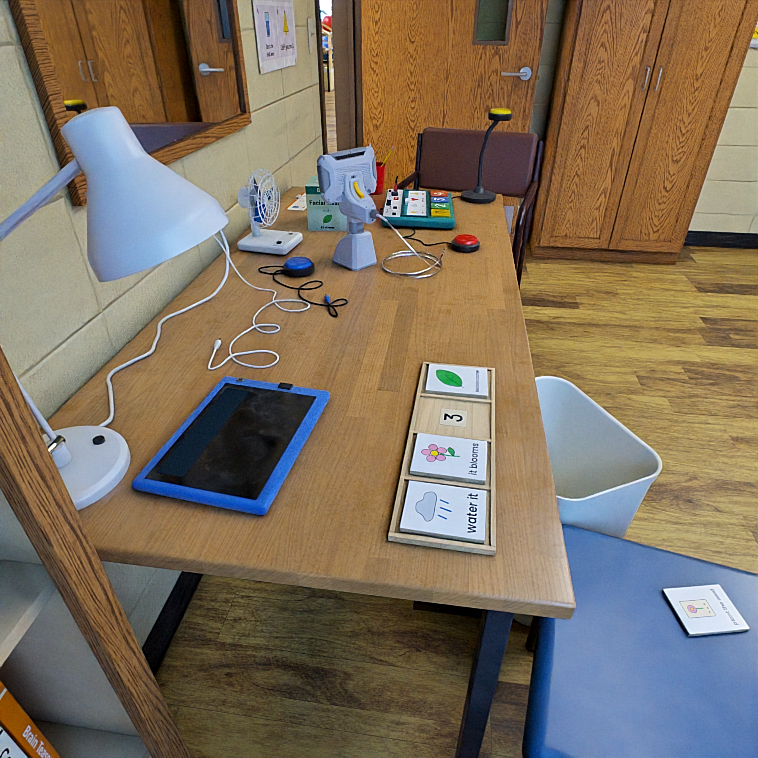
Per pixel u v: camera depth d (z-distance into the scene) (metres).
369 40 3.013
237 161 1.496
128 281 1.031
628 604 0.885
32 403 0.675
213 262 1.349
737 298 2.898
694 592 0.895
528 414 0.836
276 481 0.694
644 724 0.735
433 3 2.867
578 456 1.366
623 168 2.993
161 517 0.664
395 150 3.316
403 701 1.194
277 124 1.798
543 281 3.081
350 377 0.921
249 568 0.607
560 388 1.373
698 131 2.850
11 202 0.744
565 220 3.203
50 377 0.845
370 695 1.204
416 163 2.438
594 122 2.894
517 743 1.125
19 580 0.491
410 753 1.110
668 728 0.731
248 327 1.069
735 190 3.340
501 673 1.245
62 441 0.709
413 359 0.970
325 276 1.278
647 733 0.726
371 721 1.160
